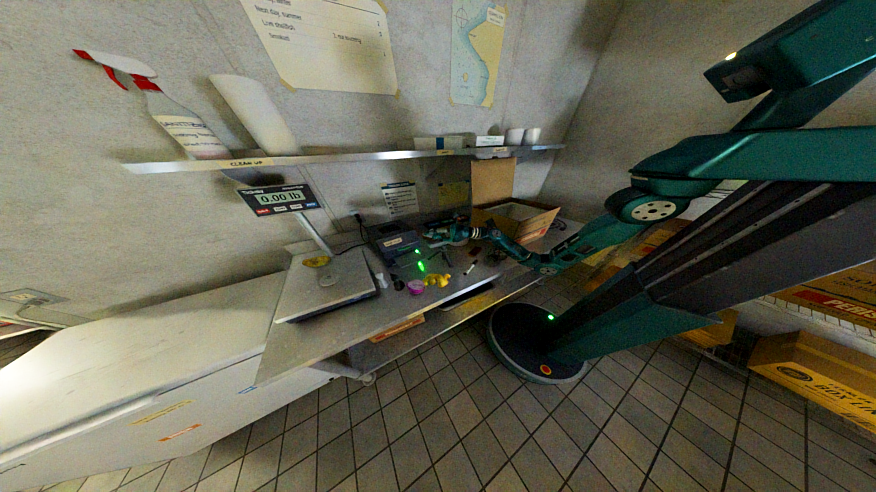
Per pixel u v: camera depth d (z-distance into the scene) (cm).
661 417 80.8
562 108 119.9
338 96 64.0
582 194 146.3
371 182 89.8
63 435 37.9
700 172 26.4
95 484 70.7
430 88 76.0
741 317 104.1
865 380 68.3
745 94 25.6
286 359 45.2
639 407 84.1
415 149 67.3
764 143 22.2
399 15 58.6
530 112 109.3
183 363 49.1
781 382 79.5
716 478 65.7
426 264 80.4
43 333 137.0
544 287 158.1
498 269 74.8
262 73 53.0
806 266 26.7
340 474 70.3
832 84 21.1
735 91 26.1
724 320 97.2
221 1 43.4
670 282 40.6
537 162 144.8
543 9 77.4
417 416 84.7
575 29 89.7
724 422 78.5
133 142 50.1
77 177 49.4
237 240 77.8
